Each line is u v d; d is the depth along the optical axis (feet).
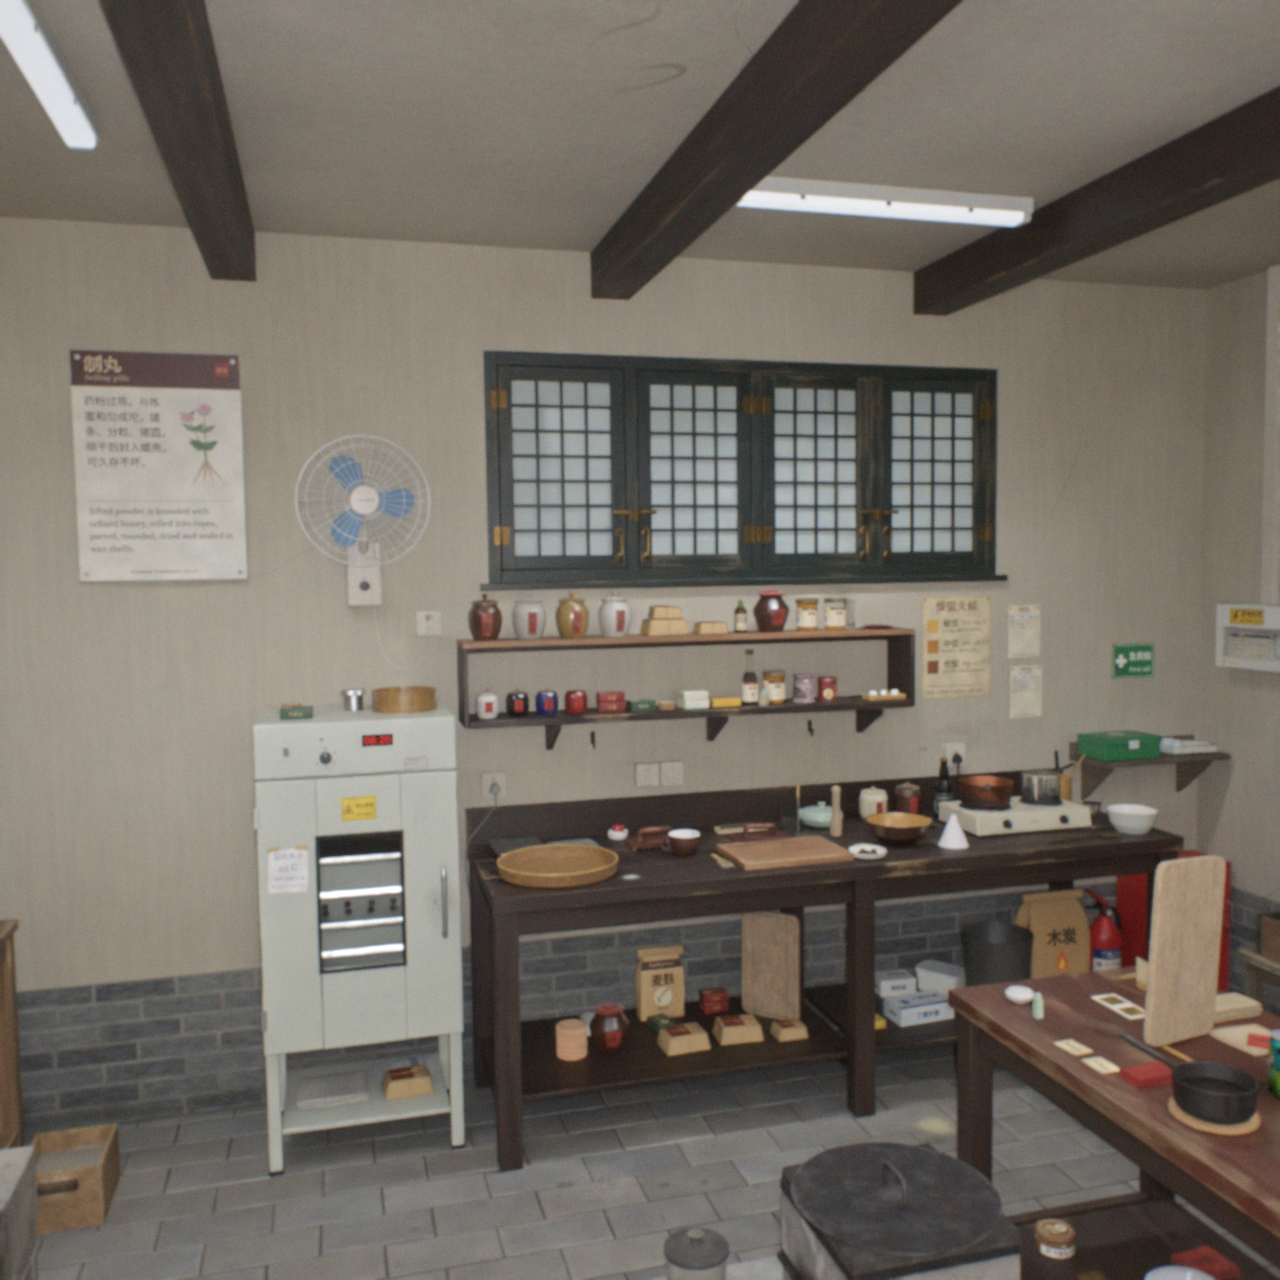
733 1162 11.490
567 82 8.596
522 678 13.331
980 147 10.063
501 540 13.155
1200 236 12.936
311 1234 10.324
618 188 11.022
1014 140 9.906
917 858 12.362
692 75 8.503
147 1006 12.457
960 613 14.790
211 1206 10.804
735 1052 12.493
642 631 13.342
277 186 10.831
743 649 14.035
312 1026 11.215
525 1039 12.914
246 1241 10.230
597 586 13.402
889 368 14.351
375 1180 11.225
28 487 11.844
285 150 9.907
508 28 7.723
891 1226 6.469
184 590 12.302
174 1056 12.568
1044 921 14.072
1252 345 14.760
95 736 12.155
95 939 12.274
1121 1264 8.426
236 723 12.523
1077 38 7.986
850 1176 7.003
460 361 12.928
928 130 9.650
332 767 11.131
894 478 14.539
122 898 12.321
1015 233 12.203
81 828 12.172
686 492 13.822
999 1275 6.440
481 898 13.042
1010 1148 11.671
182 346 12.153
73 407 11.827
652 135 9.677
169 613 12.276
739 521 13.951
